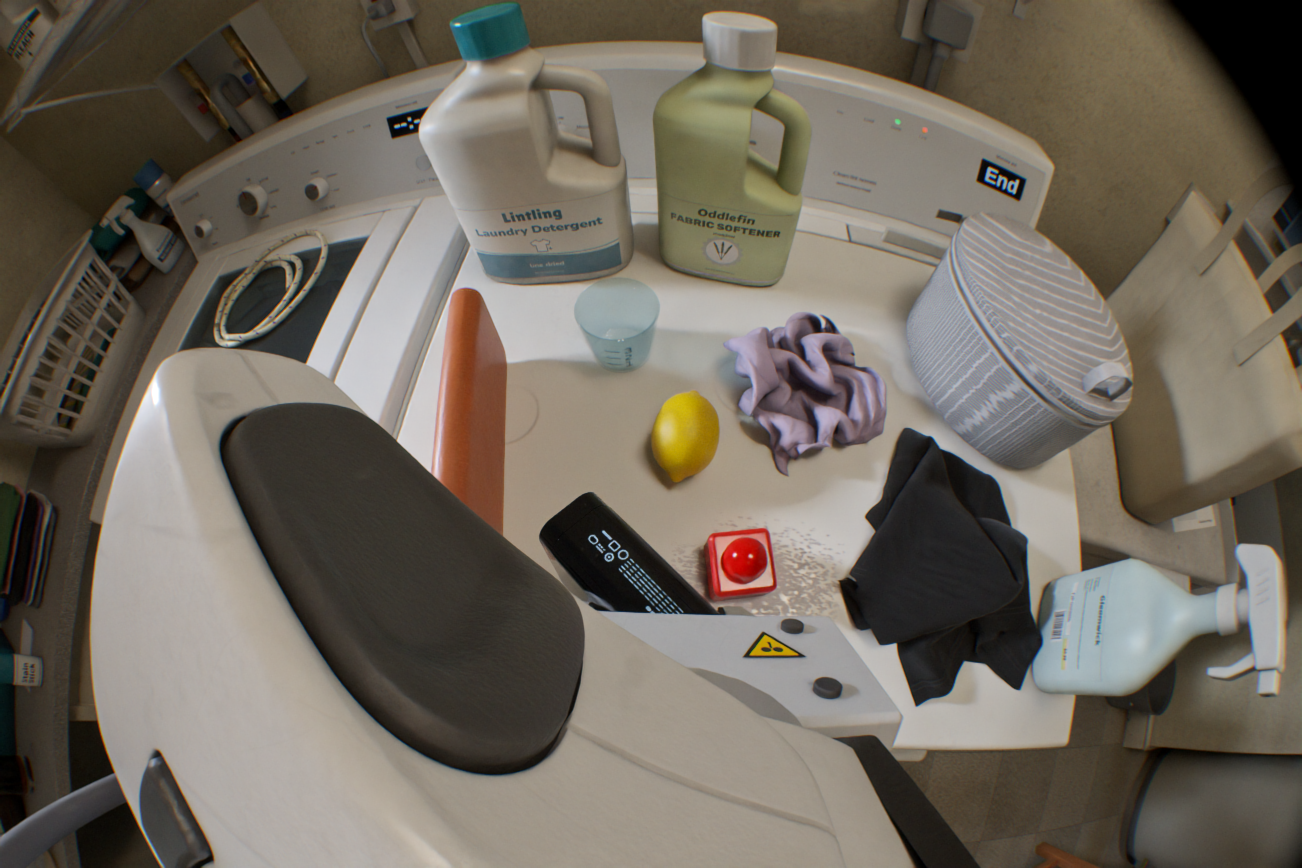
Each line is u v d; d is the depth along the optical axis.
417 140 0.454
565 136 0.328
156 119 0.432
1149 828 0.507
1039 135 0.259
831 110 0.311
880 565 0.317
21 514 0.492
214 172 0.479
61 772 0.474
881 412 0.343
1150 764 0.655
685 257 0.398
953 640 0.299
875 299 0.385
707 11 0.331
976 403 0.287
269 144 0.448
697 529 0.367
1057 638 0.249
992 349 0.240
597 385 0.411
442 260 0.489
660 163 0.306
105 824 0.797
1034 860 0.784
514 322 0.444
